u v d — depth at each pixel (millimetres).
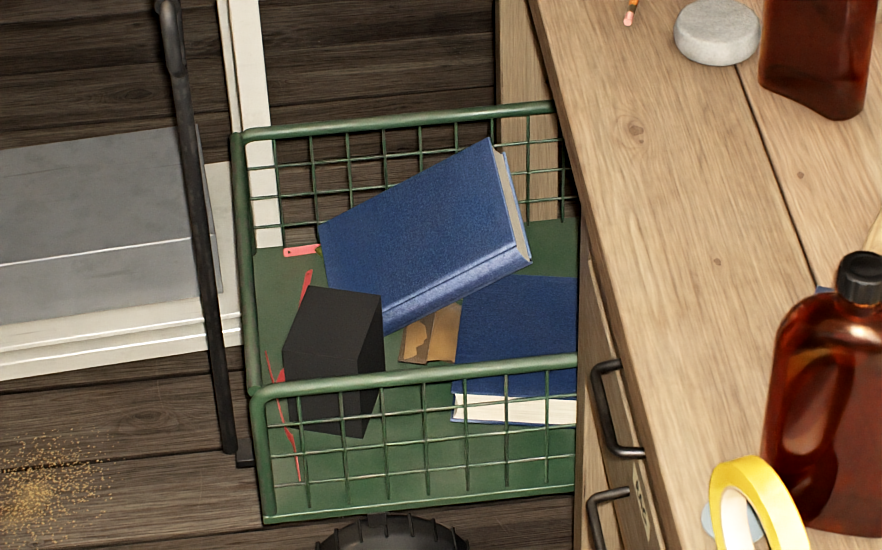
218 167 2867
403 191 2419
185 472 2657
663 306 1546
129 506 2617
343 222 2447
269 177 2498
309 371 2251
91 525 2596
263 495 2203
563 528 2573
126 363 2804
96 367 2799
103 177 2698
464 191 2371
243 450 2460
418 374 2114
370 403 2318
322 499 2240
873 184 1641
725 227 1609
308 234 2988
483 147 2384
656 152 1677
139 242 2603
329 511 2230
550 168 2578
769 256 1583
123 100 3228
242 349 2817
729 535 1341
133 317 2652
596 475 2083
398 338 2419
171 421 2724
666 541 1603
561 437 2297
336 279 2414
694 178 1652
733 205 1627
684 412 1466
